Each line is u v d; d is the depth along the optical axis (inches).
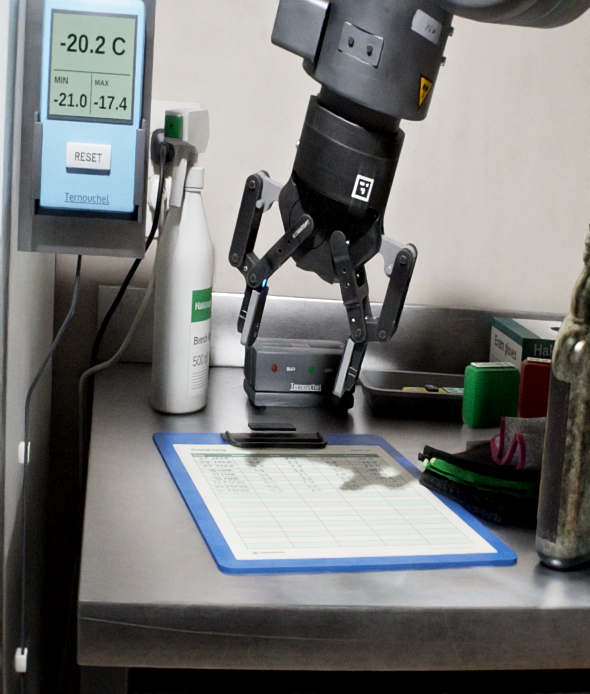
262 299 35.95
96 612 28.68
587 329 32.37
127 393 48.68
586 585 32.18
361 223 34.12
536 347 50.69
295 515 35.48
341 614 29.64
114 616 28.76
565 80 56.38
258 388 47.68
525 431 37.94
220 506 35.68
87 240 31.20
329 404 48.42
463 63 55.52
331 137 32.89
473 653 30.33
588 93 56.64
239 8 53.64
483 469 38.01
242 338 35.93
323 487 38.34
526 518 37.28
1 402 27.80
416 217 56.14
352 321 34.68
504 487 37.22
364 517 35.82
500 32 55.60
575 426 32.32
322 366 48.14
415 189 55.96
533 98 56.25
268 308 54.99
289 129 54.70
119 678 30.42
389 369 56.24
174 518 34.79
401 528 35.12
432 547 33.76
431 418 48.99
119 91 30.05
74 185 30.23
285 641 29.51
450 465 38.14
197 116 45.33
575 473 32.49
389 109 32.15
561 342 32.51
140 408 46.56
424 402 49.01
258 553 32.20
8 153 27.21
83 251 31.22
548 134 56.59
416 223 56.17
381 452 42.87
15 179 29.47
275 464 40.35
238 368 55.03
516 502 36.93
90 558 31.18
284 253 34.77
